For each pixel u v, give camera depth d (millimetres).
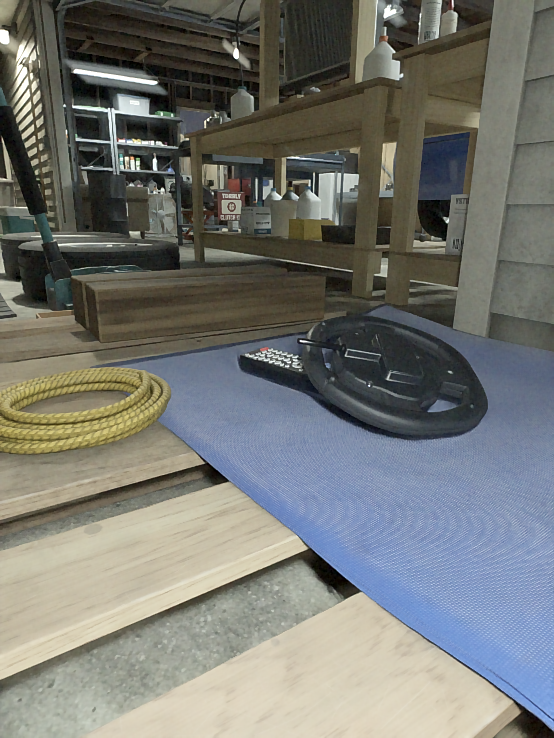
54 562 310
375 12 1939
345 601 283
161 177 8952
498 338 1115
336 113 2071
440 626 257
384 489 390
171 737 208
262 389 608
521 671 227
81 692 361
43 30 4545
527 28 937
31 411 539
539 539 329
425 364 480
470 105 2076
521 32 947
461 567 303
